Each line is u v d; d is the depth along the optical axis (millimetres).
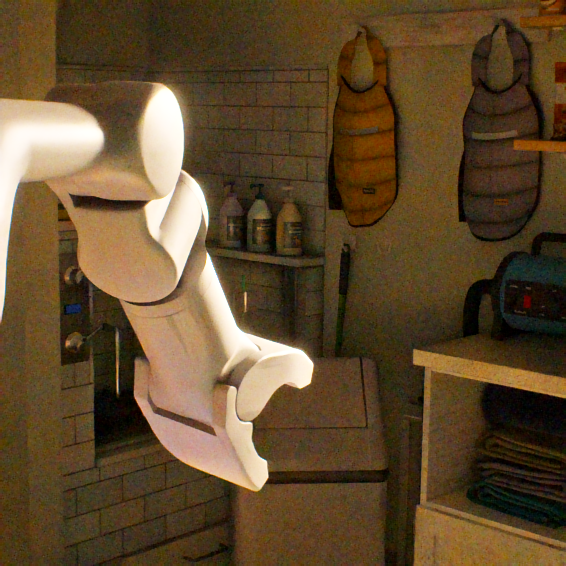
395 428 3469
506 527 2560
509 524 2564
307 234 3618
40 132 544
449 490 2775
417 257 3342
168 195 701
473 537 2599
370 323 3492
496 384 2698
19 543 2870
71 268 2867
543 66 2994
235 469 824
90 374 2971
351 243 3494
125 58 3987
